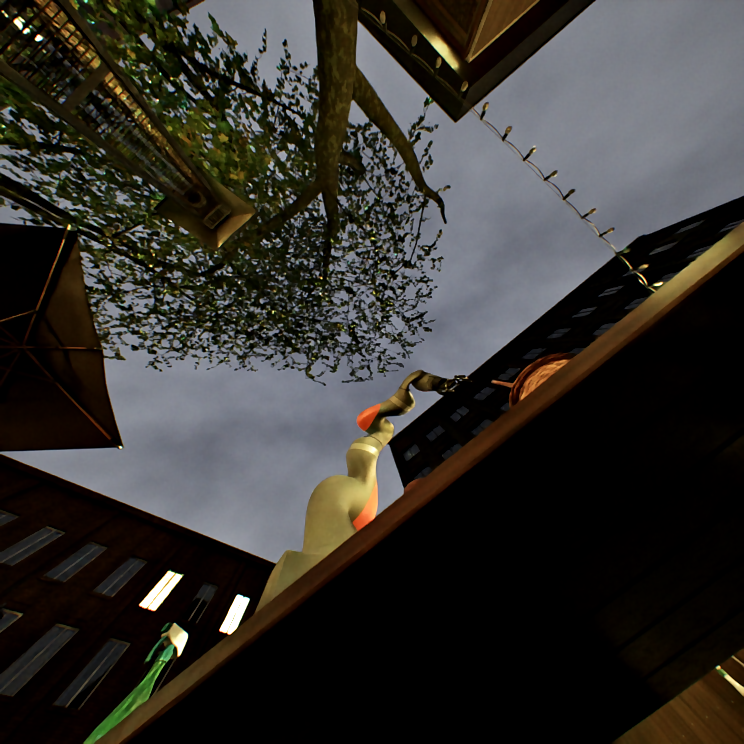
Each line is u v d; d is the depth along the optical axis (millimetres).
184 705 234
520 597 266
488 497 226
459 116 3333
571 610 277
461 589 248
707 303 211
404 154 3952
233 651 232
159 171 925
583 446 228
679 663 331
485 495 226
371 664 254
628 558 270
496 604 259
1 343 1571
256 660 233
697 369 226
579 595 273
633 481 246
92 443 1443
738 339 224
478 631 268
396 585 235
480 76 2971
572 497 240
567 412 217
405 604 242
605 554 264
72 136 3420
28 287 1360
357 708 266
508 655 280
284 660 238
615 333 227
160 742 240
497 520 234
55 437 1427
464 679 279
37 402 1487
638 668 320
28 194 4441
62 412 1485
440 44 2834
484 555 242
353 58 2394
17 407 1464
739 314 218
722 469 259
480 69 2955
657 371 220
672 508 262
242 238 4403
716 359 226
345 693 259
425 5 2694
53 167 4143
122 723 260
